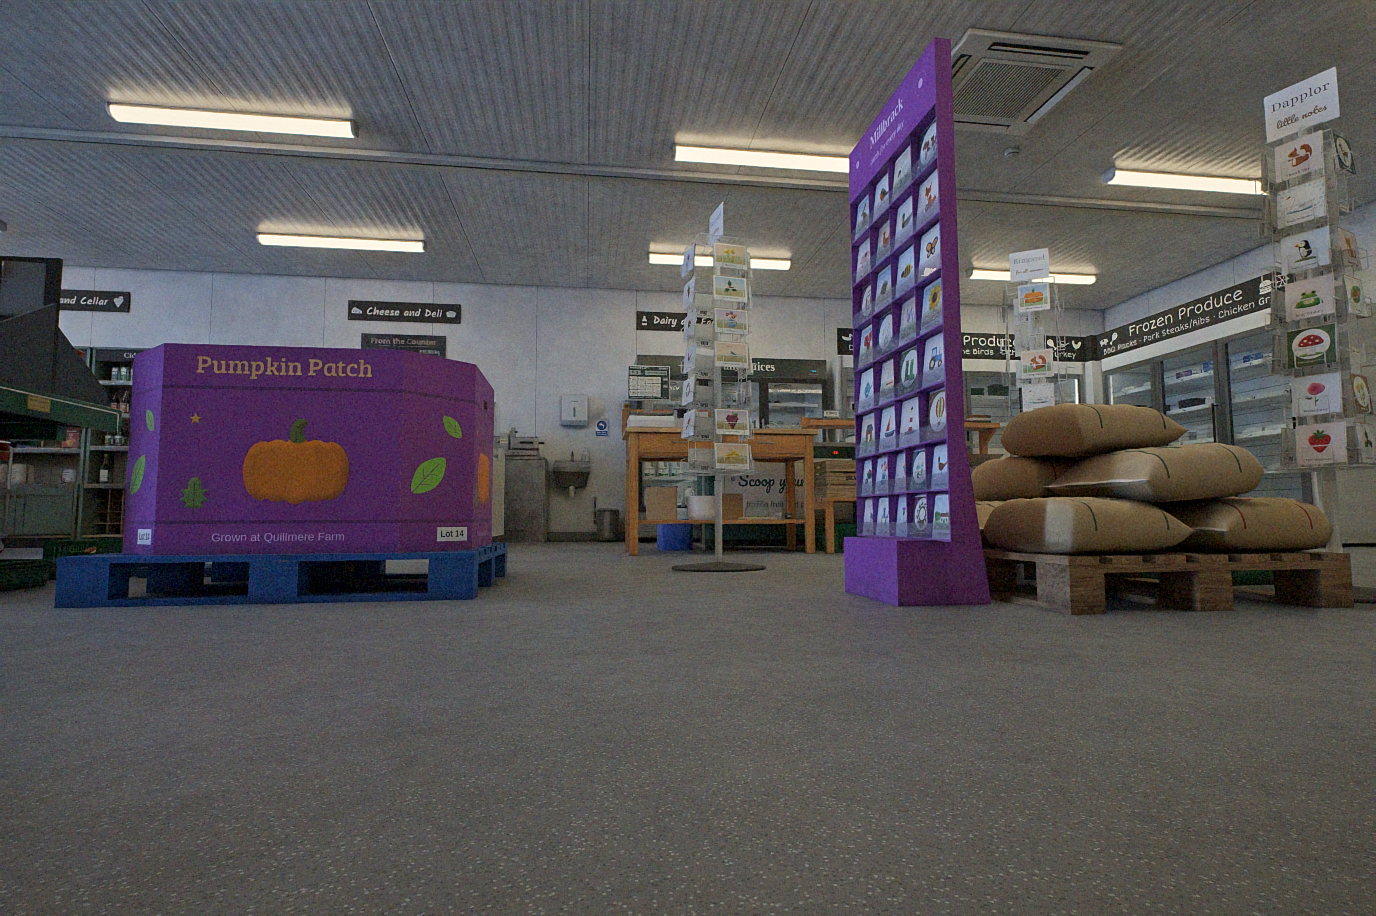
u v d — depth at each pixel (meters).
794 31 3.978
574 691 1.066
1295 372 5.930
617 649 1.406
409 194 5.950
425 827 0.597
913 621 1.766
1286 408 2.404
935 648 1.401
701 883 0.503
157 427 2.248
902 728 0.871
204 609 2.070
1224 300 6.592
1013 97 4.539
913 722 0.896
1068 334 9.258
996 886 0.497
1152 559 1.931
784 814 0.620
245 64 4.244
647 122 4.885
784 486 5.834
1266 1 3.763
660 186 5.827
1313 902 0.475
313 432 2.301
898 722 0.897
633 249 7.188
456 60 4.216
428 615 1.918
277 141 5.108
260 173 5.578
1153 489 1.960
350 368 2.334
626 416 5.585
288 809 0.636
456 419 2.512
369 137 5.060
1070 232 6.809
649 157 5.358
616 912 0.467
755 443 5.179
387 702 1.006
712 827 0.595
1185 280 8.081
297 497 2.278
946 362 2.007
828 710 0.954
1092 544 1.922
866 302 2.652
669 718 0.919
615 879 0.510
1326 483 2.321
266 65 4.254
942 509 2.067
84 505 7.040
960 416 2.000
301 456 2.290
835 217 6.444
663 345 8.455
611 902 0.479
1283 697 1.011
